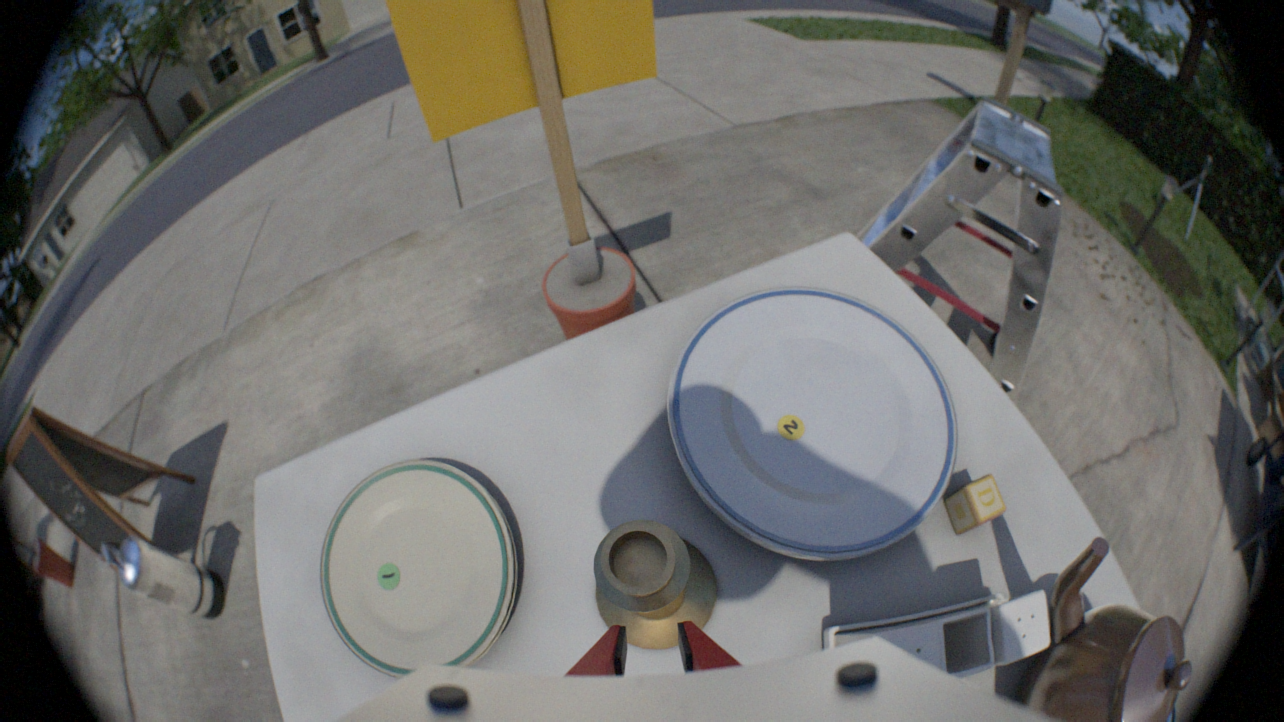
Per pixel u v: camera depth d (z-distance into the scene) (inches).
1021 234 23.88
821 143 80.33
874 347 13.76
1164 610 19.19
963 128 33.03
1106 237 61.84
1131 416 37.29
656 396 14.34
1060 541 9.30
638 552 6.47
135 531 25.18
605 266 42.29
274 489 12.61
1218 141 51.08
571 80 27.07
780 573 10.62
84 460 22.02
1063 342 46.76
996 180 23.11
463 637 9.36
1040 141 25.79
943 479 10.43
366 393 50.53
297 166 106.70
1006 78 82.38
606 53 26.50
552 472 12.95
